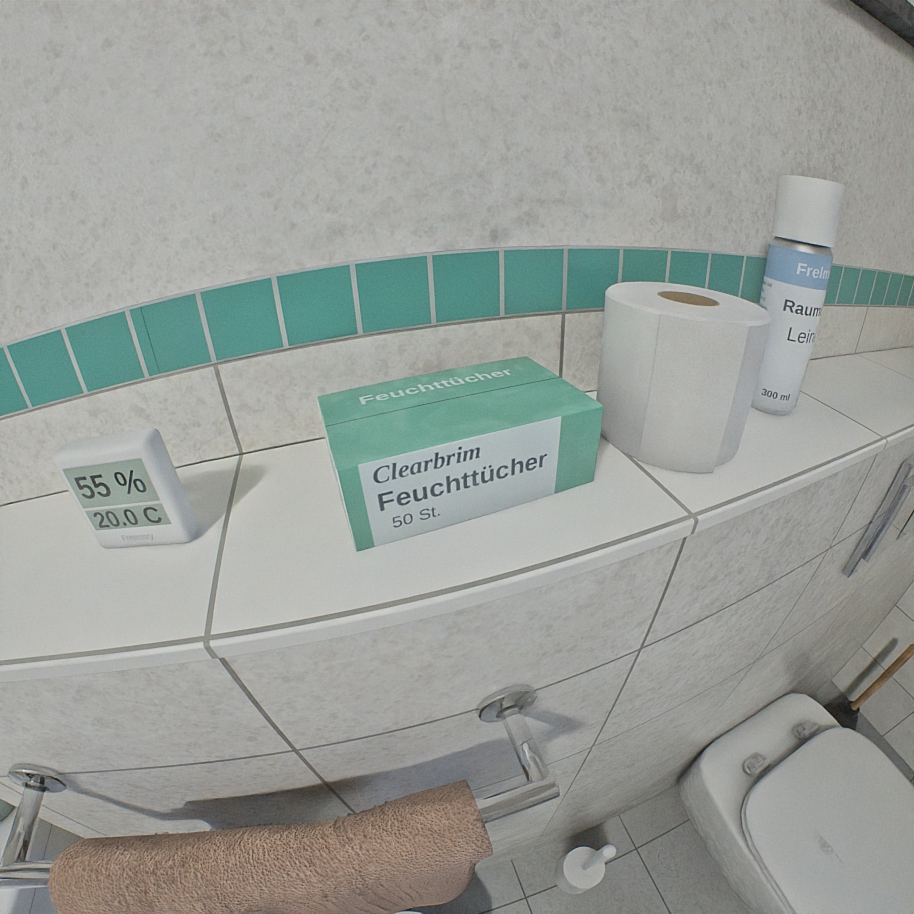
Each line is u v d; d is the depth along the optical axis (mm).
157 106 177
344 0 177
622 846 800
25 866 135
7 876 128
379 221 255
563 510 232
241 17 166
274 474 273
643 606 255
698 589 271
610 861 773
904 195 367
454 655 218
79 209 189
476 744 295
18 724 159
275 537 221
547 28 212
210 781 233
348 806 310
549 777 211
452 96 225
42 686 151
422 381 261
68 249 197
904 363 441
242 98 192
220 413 277
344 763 258
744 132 281
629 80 242
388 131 227
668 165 283
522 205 275
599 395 292
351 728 233
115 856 149
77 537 217
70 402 235
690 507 227
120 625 165
